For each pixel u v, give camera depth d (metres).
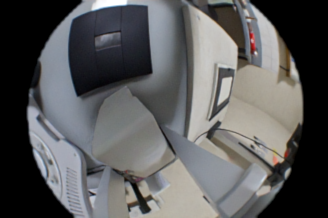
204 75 0.178
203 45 0.133
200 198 0.201
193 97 0.189
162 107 0.177
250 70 0.591
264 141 0.299
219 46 0.165
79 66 0.053
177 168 0.350
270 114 0.476
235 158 0.314
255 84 0.602
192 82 0.171
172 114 0.205
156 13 0.071
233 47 0.227
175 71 0.154
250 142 0.356
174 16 0.087
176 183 0.284
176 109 0.205
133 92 0.127
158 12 0.071
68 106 0.066
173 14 0.083
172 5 0.067
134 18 0.058
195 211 0.151
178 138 0.060
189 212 0.152
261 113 0.565
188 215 0.139
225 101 0.337
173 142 0.058
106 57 0.071
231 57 0.243
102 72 0.077
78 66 0.052
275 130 0.299
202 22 0.099
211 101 0.248
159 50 0.116
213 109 0.266
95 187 0.150
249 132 0.426
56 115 0.050
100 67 0.073
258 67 0.464
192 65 0.150
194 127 0.265
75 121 0.081
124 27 0.060
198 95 0.198
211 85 0.218
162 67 0.135
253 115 0.572
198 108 0.225
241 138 0.410
